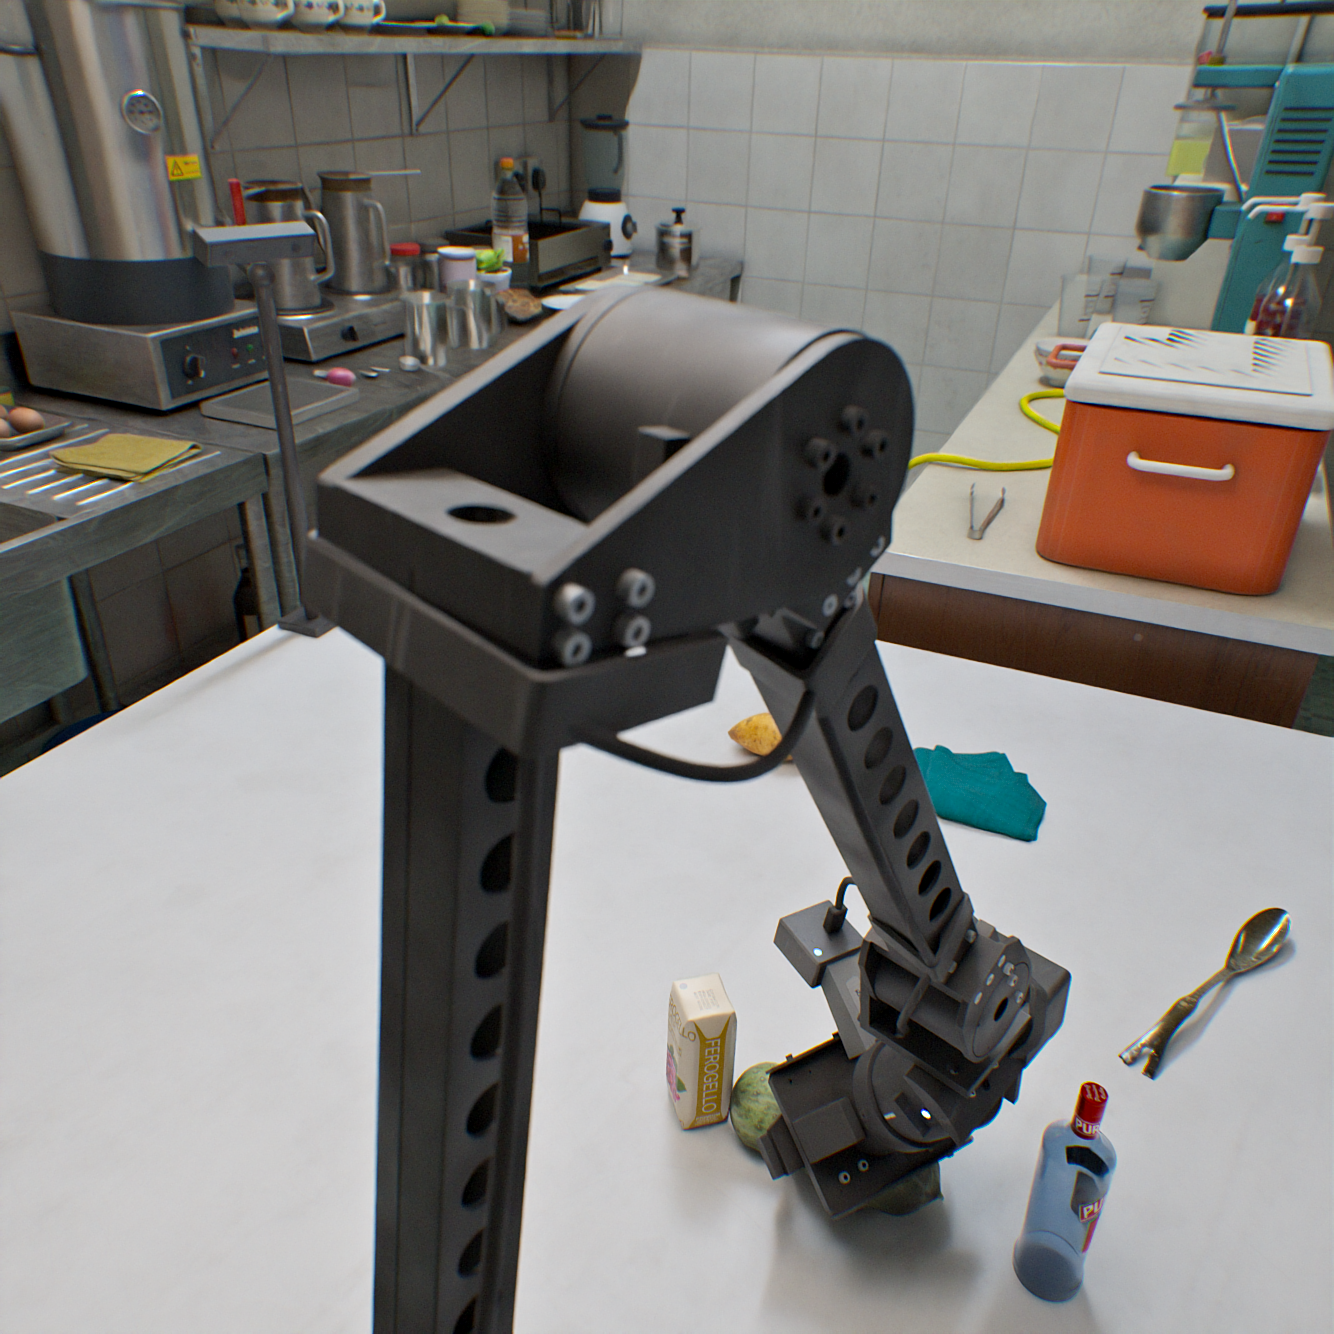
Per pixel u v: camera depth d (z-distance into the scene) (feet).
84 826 3.566
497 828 0.936
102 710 7.907
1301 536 5.137
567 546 0.786
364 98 9.188
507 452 1.019
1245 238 7.082
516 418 1.013
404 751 0.930
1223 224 7.165
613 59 11.592
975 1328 2.283
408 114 9.702
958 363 11.530
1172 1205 2.537
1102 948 3.226
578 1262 2.368
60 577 5.193
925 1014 1.956
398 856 0.976
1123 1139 2.677
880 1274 2.369
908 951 1.764
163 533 5.663
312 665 4.481
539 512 0.893
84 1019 2.897
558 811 3.691
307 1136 2.612
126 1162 2.550
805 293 11.827
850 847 1.595
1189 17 9.682
